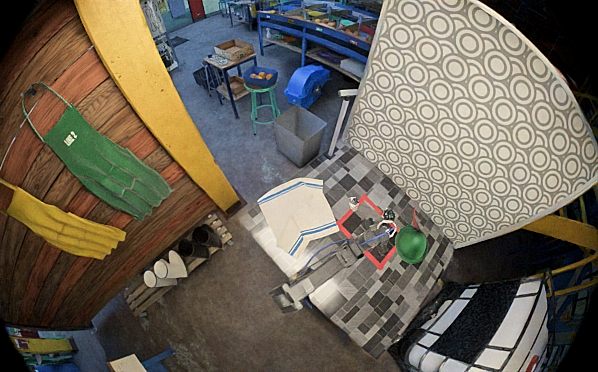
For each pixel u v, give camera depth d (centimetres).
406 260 89.7
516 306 42.7
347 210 103.1
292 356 118.9
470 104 46.0
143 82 47.0
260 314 135.5
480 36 25.6
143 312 124.6
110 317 113.3
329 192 107.7
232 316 133.4
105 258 86.6
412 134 79.3
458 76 43.3
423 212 102.5
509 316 42.5
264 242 94.9
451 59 41.1
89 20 14.9
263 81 149.7
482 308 68.9
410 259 89.6
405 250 88.4
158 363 85.9
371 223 69.4
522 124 29.7
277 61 298.7
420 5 34.0
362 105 93.1
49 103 21.4
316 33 217.6
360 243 57.7
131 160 68.2
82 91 32.0
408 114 74.1
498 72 28.4
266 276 150.2
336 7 220.9
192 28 467.4
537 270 117.9
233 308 136.7
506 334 34.4
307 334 128.3
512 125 34.0
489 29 20.8
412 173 94.4
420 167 87.1
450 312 98.5
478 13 19.7
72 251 55.2
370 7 411.2
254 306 138.4
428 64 50.3
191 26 486.8
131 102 48.6
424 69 53.2
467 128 52.9
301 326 131.6
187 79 281.7
